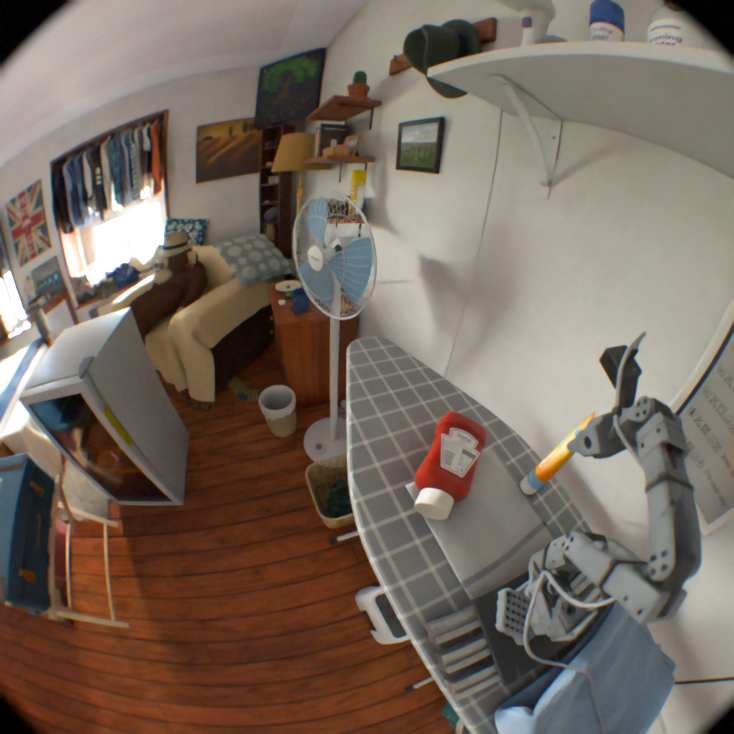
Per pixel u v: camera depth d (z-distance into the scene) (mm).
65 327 1583
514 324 533
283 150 1055
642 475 278
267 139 1512
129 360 769
